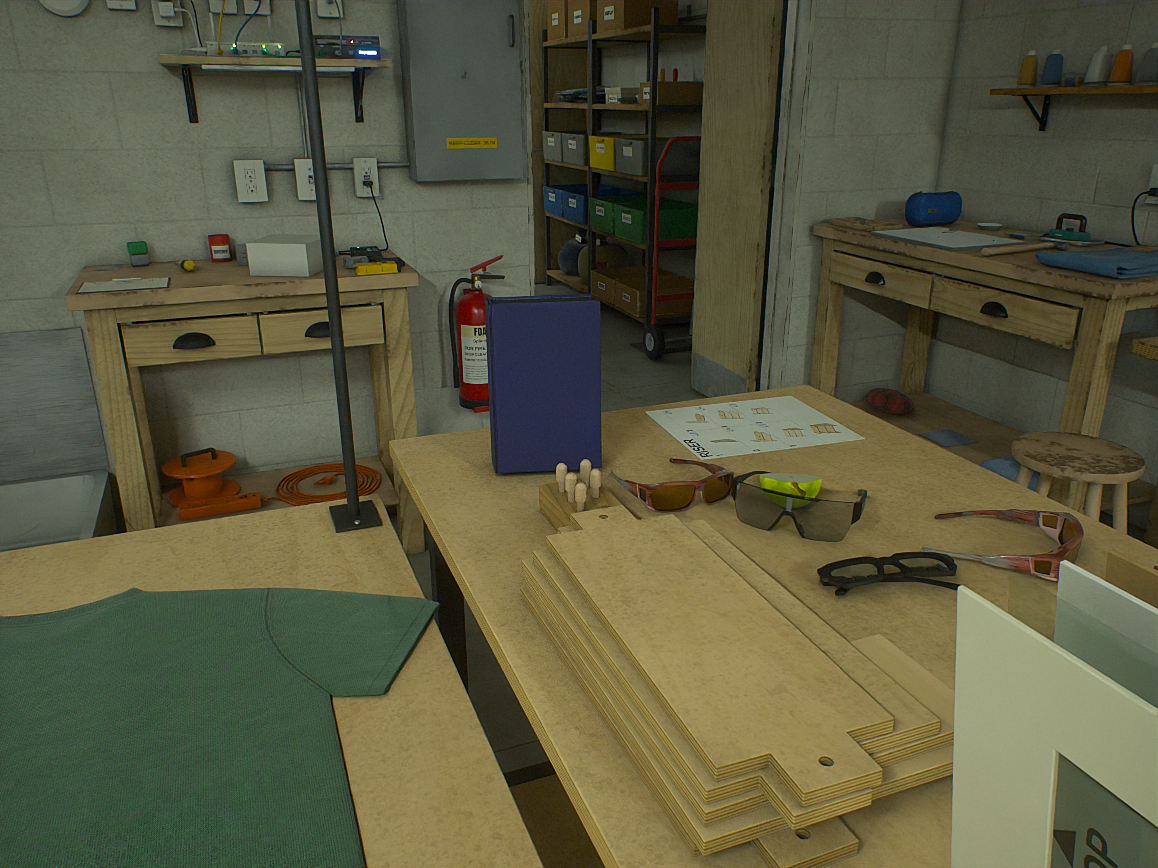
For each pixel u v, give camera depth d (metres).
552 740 0.693
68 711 0.847
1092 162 3.013
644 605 0.762
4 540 2.748
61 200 2.557
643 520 0.915
